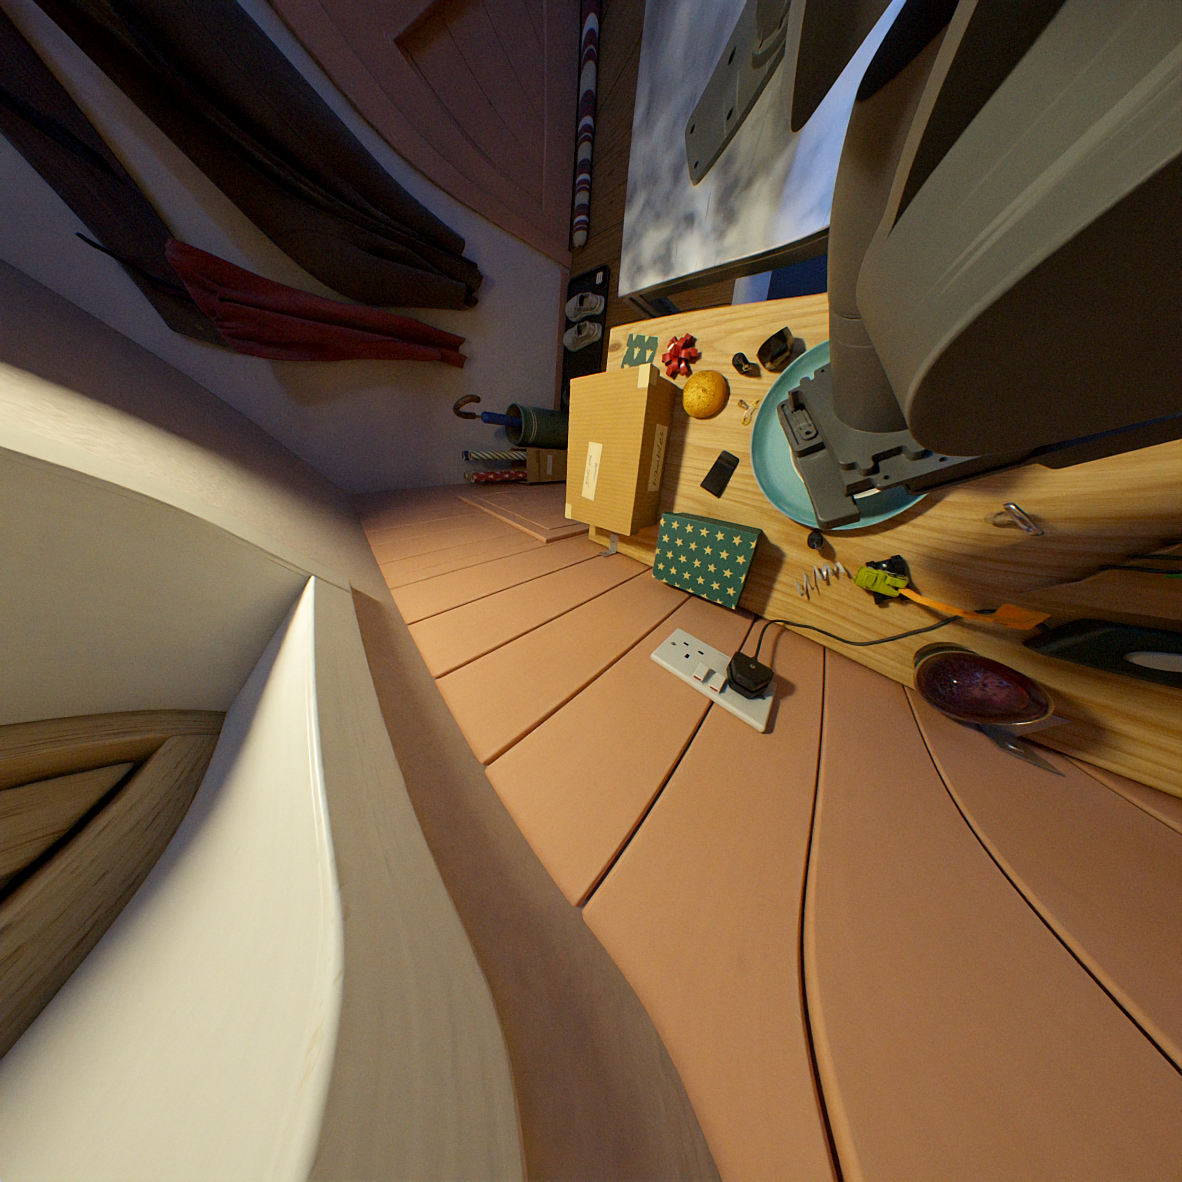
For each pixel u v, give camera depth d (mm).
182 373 579
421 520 767
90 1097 79
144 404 289
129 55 467
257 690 196
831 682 321
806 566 378
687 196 313
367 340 774
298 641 186
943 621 266
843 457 113
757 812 189
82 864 136
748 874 153
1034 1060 113
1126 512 196
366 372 896
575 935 121
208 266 527
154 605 171
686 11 277
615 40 844
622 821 183
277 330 628
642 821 193
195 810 154
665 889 148
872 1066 102
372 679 193
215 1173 54
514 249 1054
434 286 841
